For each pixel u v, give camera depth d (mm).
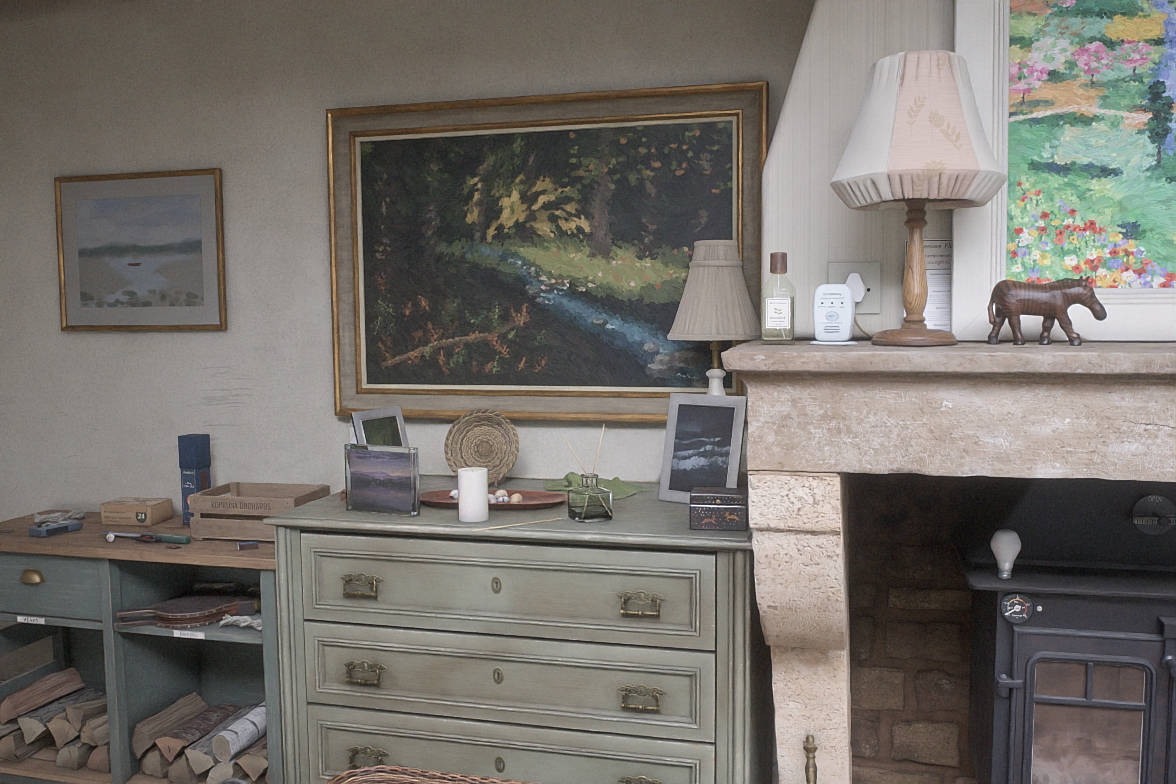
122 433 3358
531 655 2294
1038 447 1689
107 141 3278
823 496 1789
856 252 2184
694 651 2212
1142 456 1650
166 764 3005
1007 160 2050
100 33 3251
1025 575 2143
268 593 2761
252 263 3182
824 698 2124
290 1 3074
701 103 2758
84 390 3382
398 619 2374
